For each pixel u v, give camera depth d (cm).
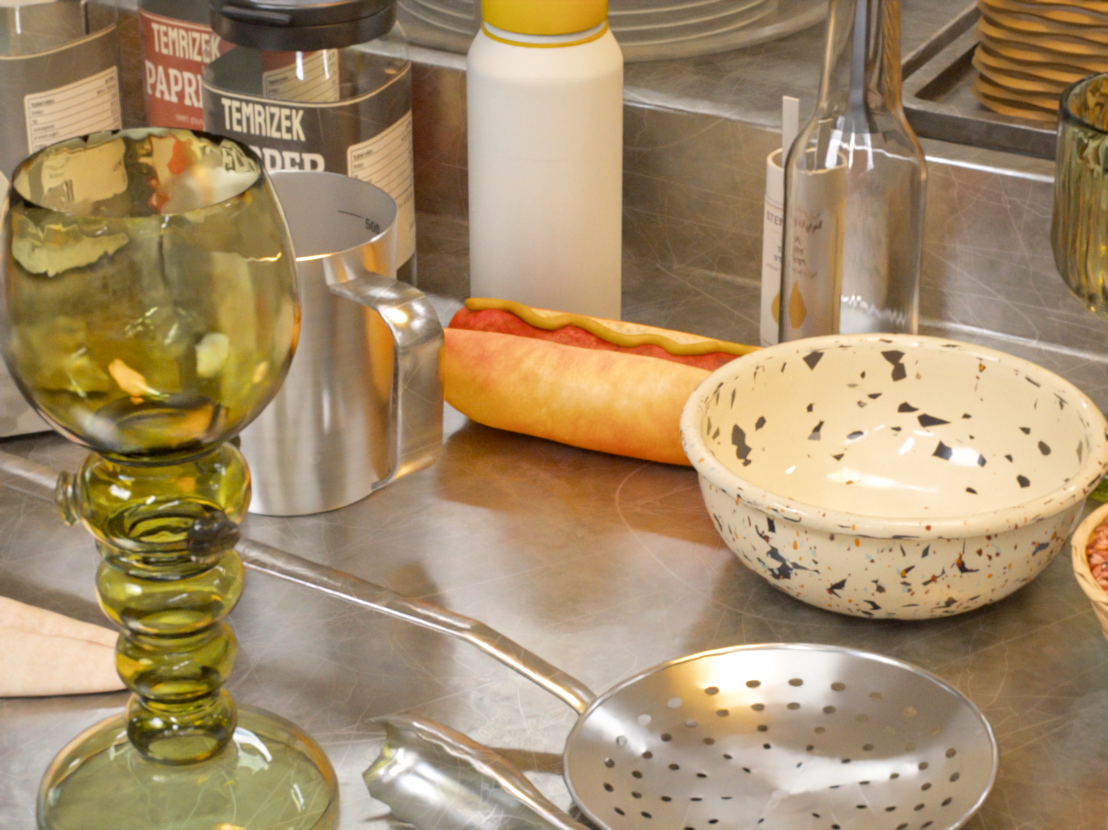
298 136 113.7
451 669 96.8
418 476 109.8
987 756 87.8
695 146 125.1
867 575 95.8
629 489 108.8
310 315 102.5
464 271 128.2
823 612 100.2
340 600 101.1
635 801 88.3
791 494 106.9
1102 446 99.0
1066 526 98.0
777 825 87.4
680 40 162.1
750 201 124.8
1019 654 97.6
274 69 122.6
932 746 89.9
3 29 129.5
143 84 126.3
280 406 104.2
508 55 113.0
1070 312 119.3
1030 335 120.7
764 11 163.6
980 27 133.1
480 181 116.1
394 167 117.2
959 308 121.8
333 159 114.0
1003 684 95.8
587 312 117.9
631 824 86.5
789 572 97.4
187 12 128.9
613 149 115.7
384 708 94.5
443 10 160.7
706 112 124.4
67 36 140.6
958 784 87.3
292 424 104.6
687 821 87.7
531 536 105.4
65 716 94.1
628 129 126.4
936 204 120.3
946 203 120.0
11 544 104.9
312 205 109.6
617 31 160.8
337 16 112.0
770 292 116.6
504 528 106.0
